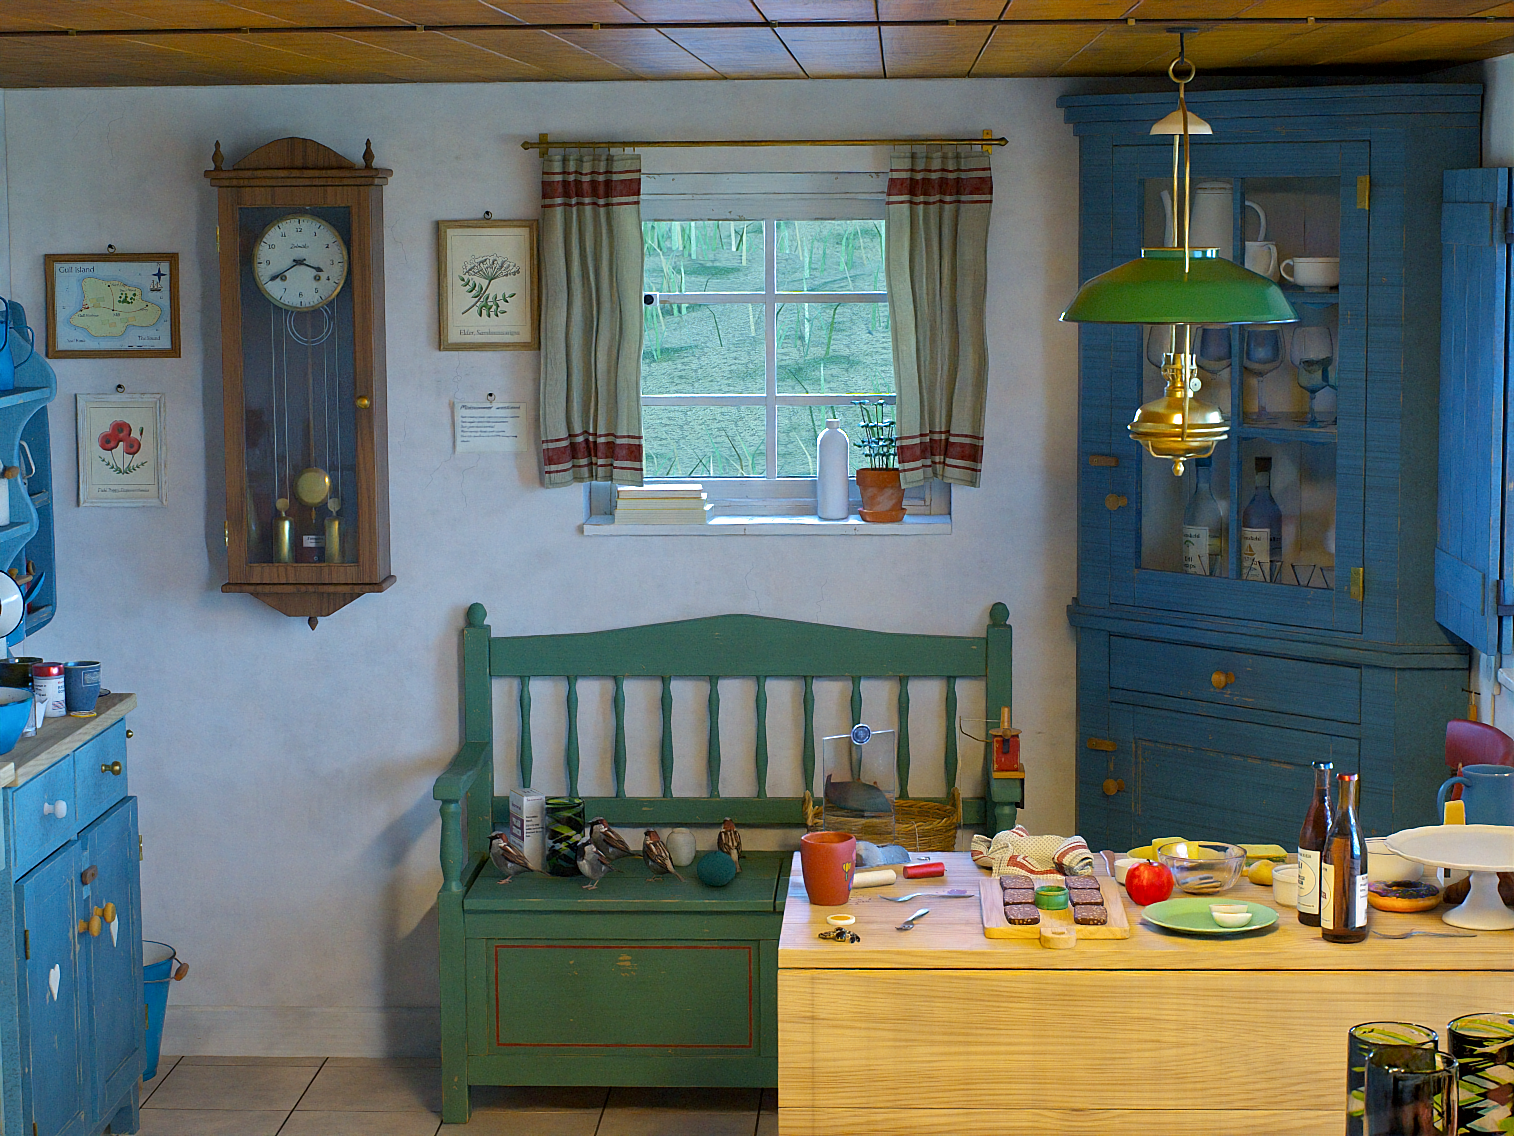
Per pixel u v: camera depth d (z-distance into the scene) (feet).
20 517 18.376
